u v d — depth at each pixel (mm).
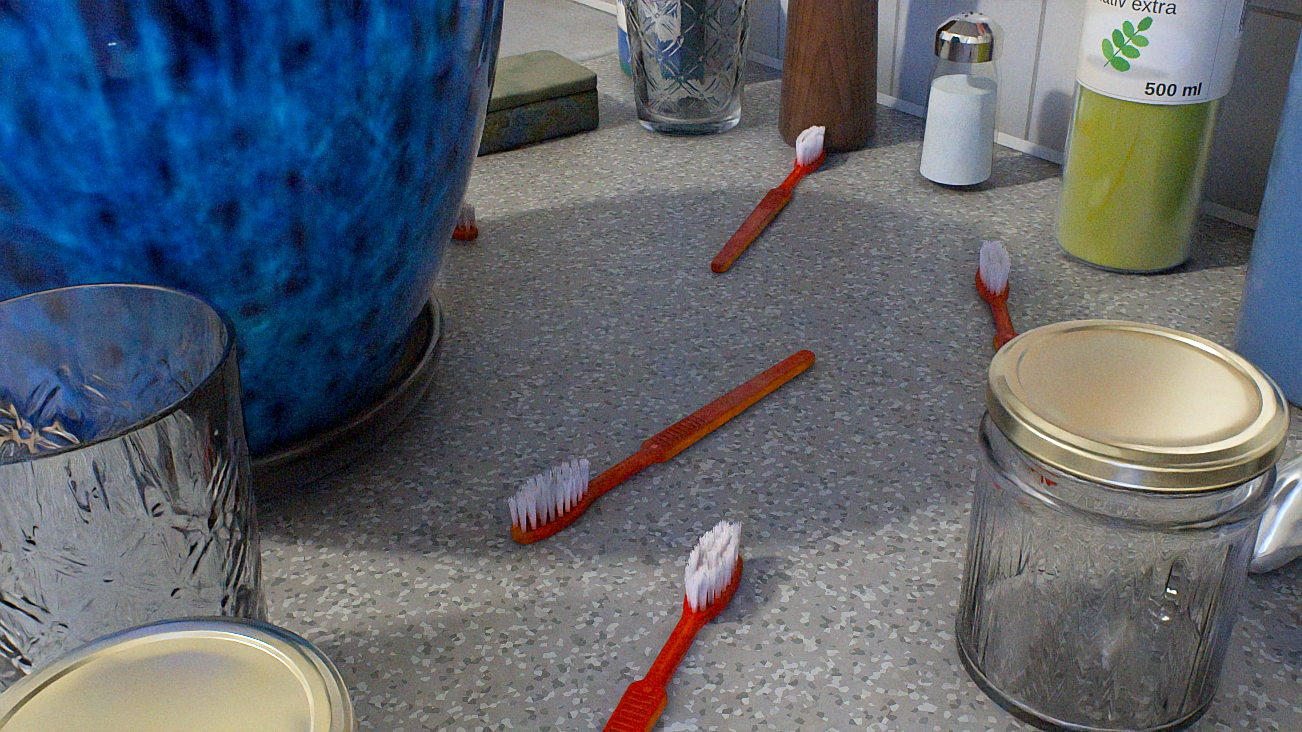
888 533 425
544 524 425
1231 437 304
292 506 446
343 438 441
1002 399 324
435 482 456
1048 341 347
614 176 695
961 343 532
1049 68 684
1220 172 626
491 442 477
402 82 368
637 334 545
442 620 394
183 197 343
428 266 442
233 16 321
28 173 327
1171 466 297
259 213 358
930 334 539
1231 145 617
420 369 472
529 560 417
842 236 623
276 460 427
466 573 413
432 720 358
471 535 429
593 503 443
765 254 608
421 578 411
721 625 389
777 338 539
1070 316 549
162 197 341
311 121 350
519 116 727
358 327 420
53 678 245
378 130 369
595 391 506
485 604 399
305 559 421
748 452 467
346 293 402
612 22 938
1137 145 550
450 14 375
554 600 400
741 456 465
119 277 355
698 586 386
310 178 360
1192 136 547
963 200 657
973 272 587
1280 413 314
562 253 614
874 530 427
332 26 339
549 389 508
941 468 456
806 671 371
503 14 424
